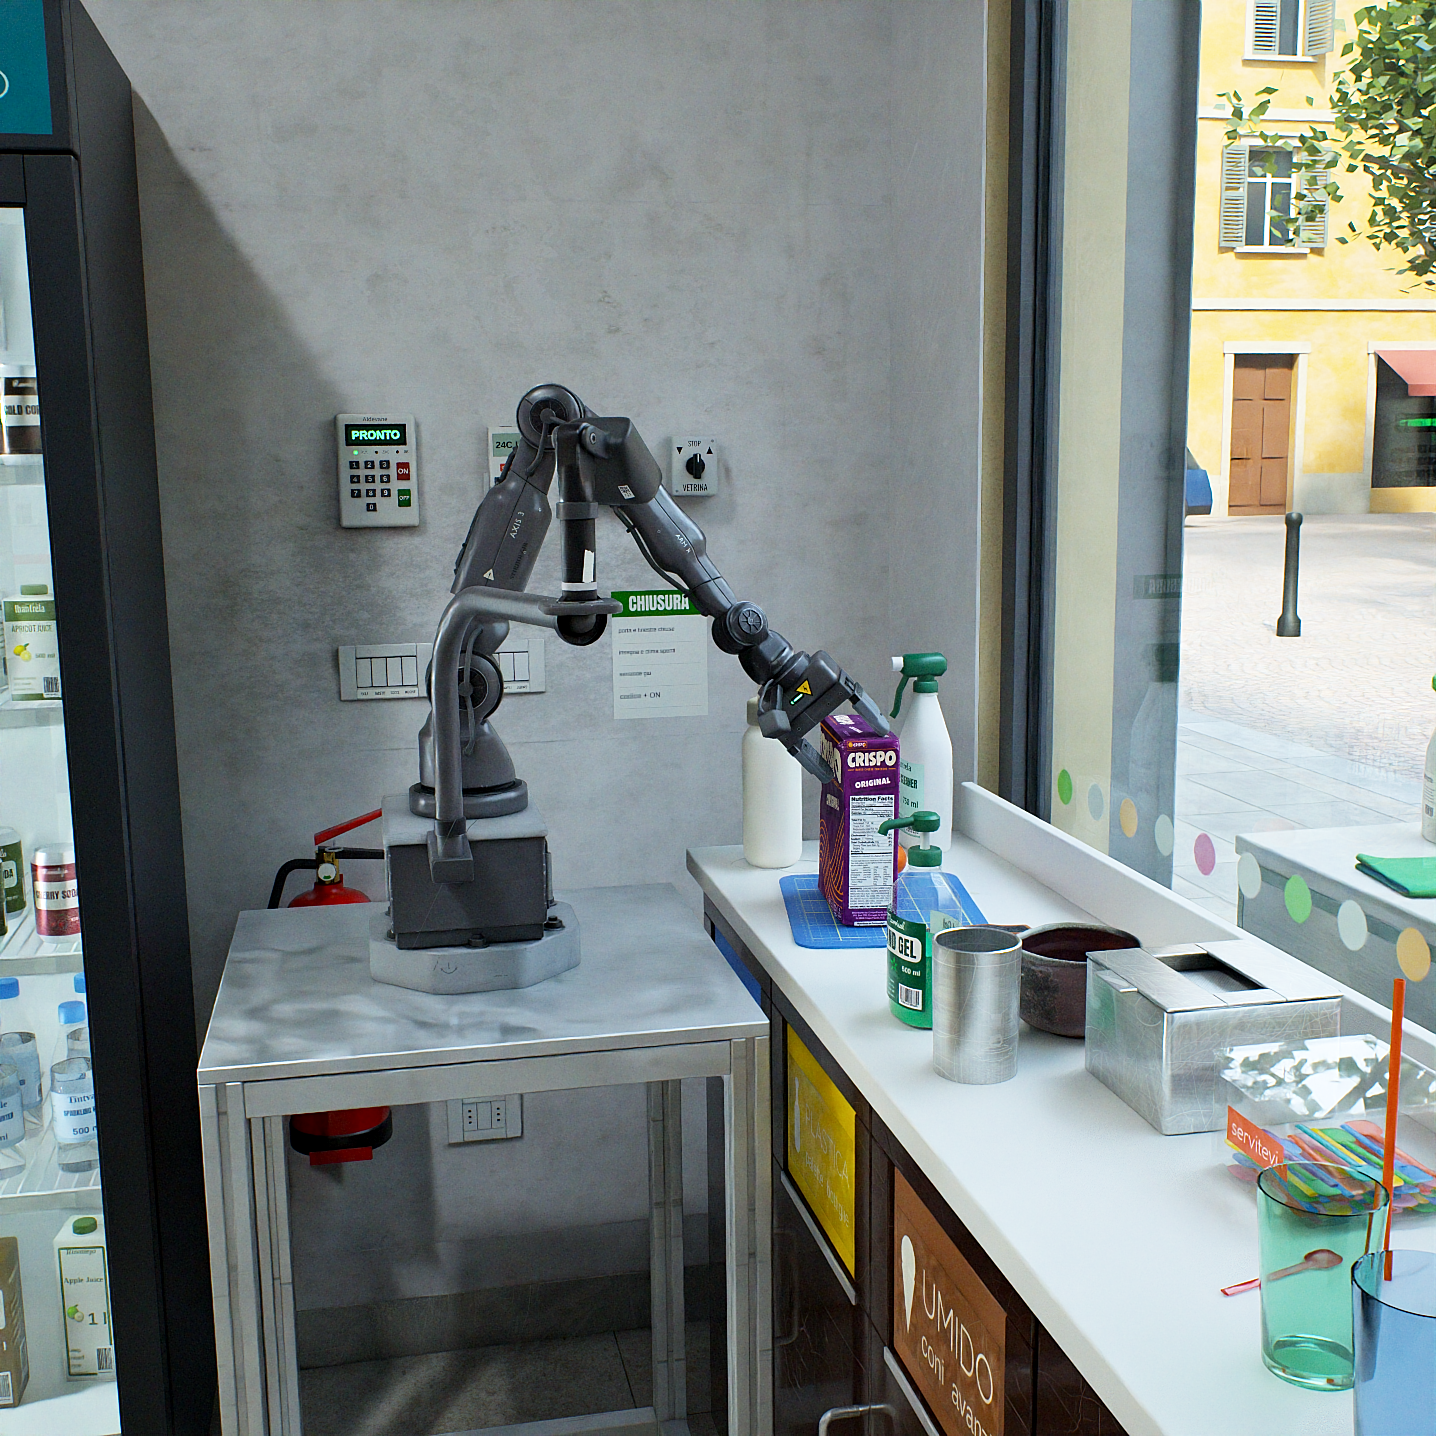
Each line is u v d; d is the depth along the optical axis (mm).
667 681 2610
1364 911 2053
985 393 2242
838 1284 1641
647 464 1364
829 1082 1654
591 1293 2748
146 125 2326
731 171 2505
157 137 2331
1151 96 2269
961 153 2261
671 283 2513
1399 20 20862
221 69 2335
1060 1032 1484
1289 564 12100
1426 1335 1001
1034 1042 1495
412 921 1747
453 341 2460
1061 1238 1128
